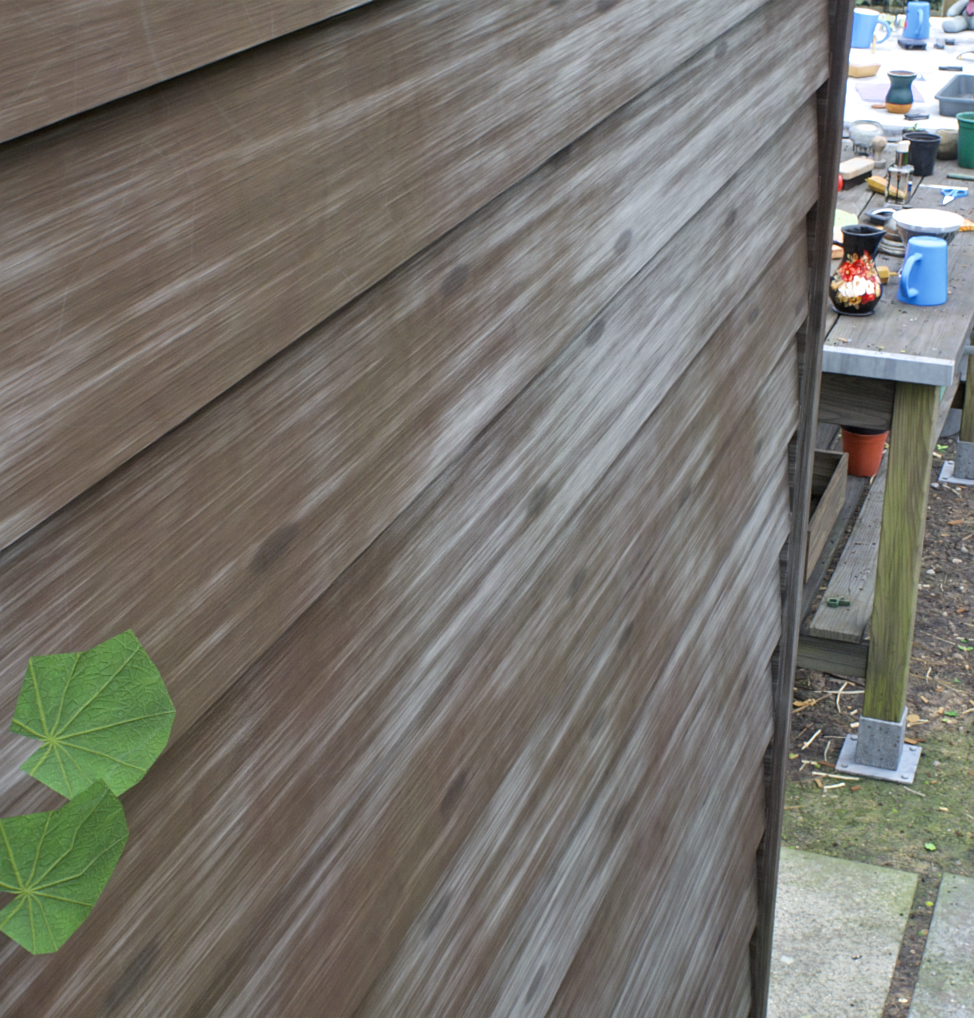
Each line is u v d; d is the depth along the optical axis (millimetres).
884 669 3712
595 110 1150
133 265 661
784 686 2157
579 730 1346
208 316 711
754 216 1687
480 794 1122
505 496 1105
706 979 2023
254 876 823
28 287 602
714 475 1696
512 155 1016
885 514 3608
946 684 4112
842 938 3285
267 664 827
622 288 1313
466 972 1149
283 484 805
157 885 745
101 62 613
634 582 1465
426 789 1042
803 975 3191
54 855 538
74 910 541
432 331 955
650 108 1313
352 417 868
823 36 1881
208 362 713
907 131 4868
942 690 4088
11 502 598
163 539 713
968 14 6863
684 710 1679
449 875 1117
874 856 3517
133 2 629
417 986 1076
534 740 1254
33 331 606
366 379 882
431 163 911
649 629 1511
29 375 604
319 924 919
